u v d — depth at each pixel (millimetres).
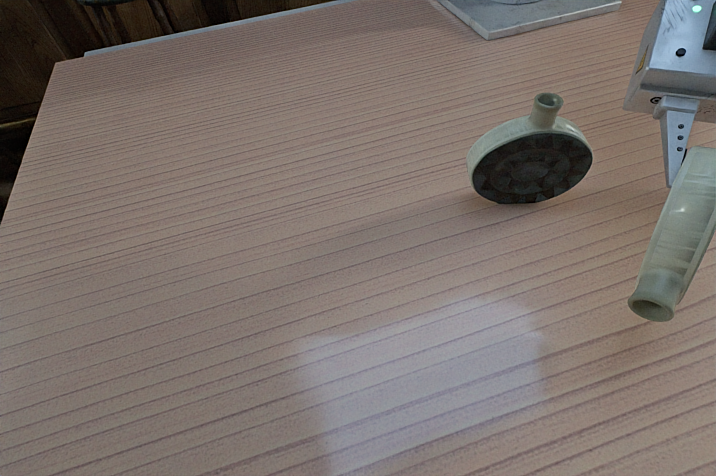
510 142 383
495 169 411
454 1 782
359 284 398
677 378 321
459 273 399
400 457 298
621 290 375
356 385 335
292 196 485
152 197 500
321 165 518
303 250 430
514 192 437
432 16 782
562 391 321
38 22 1611
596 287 379
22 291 420
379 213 458
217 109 620
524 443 299
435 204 461
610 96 573
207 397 336
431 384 331
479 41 704
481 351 346
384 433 310
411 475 291
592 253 403
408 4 827
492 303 375
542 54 661
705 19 286
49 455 316
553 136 377
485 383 329
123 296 408
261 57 720
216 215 473
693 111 288
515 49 678
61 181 533
